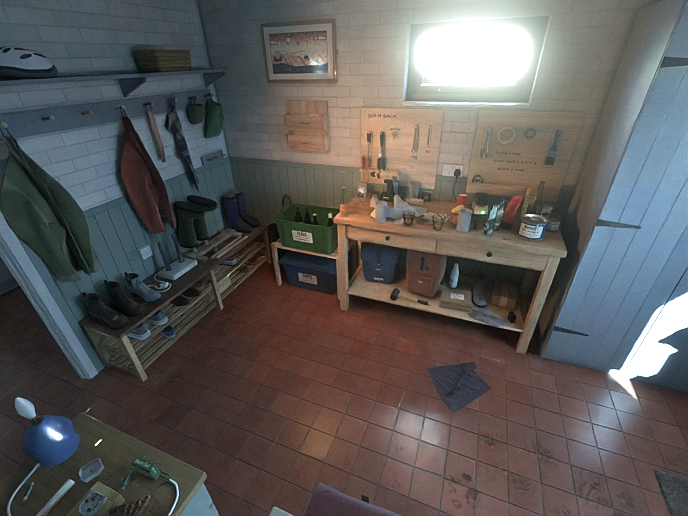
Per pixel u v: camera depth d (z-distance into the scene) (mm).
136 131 2353
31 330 2794
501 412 2049
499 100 2288
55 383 2320
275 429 1991
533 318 2271
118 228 2350
